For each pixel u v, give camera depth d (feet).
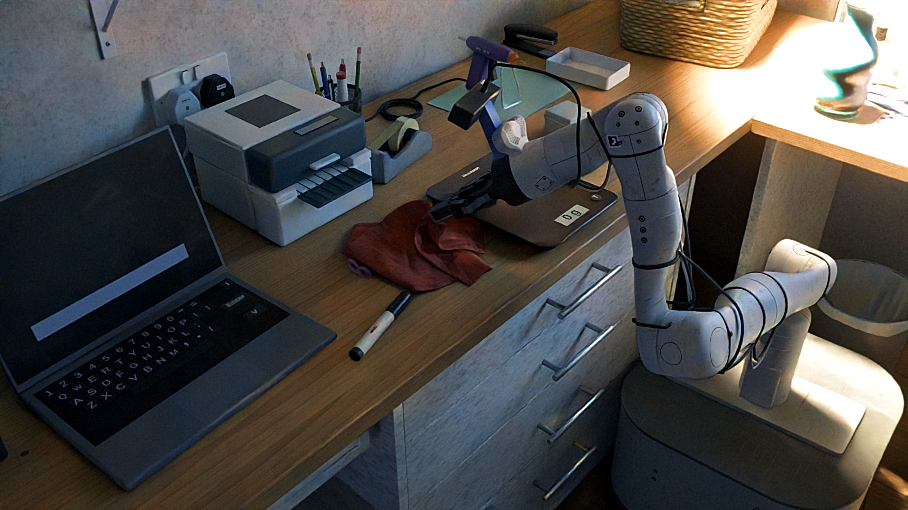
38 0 3.714
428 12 5.682
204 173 4.311
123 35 4.084
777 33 6.459
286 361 3.411
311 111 4.257
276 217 4.024
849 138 5.056
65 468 3.019
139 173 3.549
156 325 3.590
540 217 4.223
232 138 4.023
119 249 3.511
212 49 4.500
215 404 3.215
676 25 5.869
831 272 4.669
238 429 3.171
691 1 6.052
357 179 4.170
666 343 3.732
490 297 3.817
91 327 3.449
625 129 3.411
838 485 4.782
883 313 6.724
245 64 4.702
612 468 5.759
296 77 5.020
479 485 4.605
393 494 3.979
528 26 6.075
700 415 5.231
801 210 6.583
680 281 7.974
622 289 5.092
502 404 4.436
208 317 3.638
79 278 3.395
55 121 3.988
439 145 4.996
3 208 3.156
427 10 5.666
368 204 4.464
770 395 5.164
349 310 3.745
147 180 3.579
